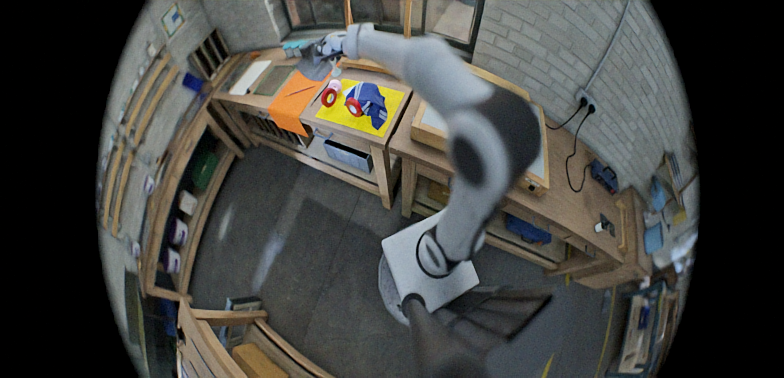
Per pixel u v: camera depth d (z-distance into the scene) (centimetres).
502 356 19.7
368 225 153.7
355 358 116.8
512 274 135.2
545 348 19.0
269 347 97.7
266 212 158.8
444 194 122.4
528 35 58.7
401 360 116.4
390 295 110.9
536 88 78.0
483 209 24.7
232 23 97.5
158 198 70.7
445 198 126.1
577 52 47.1
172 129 98.3
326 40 49.8
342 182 167.6
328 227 153.5
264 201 162.9
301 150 155.2
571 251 134.6
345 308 130.9
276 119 95.2
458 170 21.8
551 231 77.1
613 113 51.0
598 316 104.6
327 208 159.3
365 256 145.0
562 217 63.4
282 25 109.5
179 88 90.3
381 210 157.9
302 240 149.6
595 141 72.7
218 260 139.7
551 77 67.6
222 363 40.5
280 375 84.4
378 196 162.2
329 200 161.9
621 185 73.7
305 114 84.9
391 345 120.9
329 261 143.7
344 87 90.1
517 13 53.3
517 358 19.2
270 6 87.6
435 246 46.6
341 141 97.5
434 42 20.7
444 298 62.1
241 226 153.7
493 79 75.7
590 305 112.2
